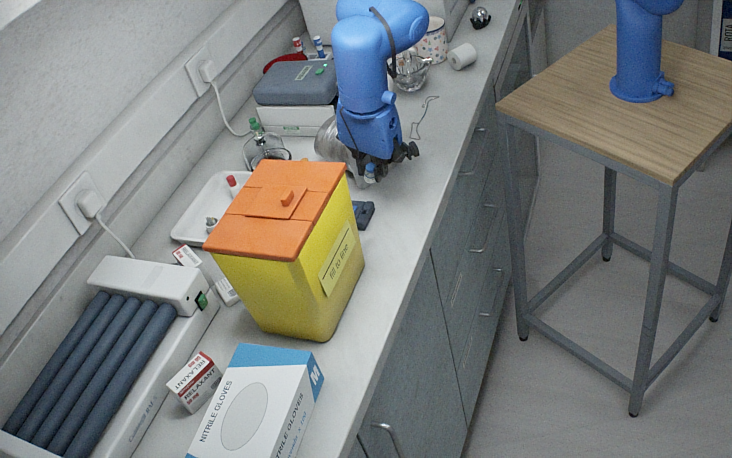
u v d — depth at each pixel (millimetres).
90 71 1166
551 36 2745
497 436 1760
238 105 1598
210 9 1483
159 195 1358
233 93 1573
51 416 898
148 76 1317
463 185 1400
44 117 1078
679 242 2102
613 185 1896
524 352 1944
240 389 882
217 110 1520
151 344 977
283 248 861
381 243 1133
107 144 1166
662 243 1226
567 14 2642
